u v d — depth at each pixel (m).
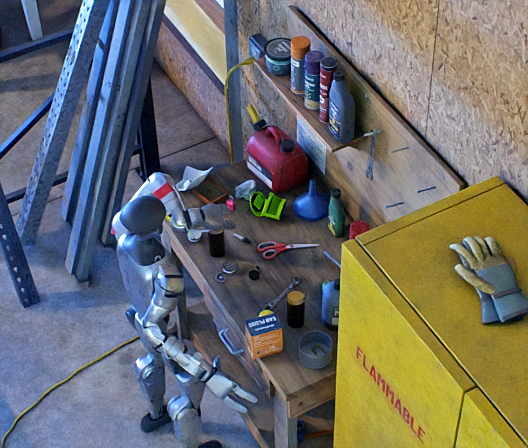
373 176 3.997
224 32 5.238
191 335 4.809
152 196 3.761
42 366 4.932
